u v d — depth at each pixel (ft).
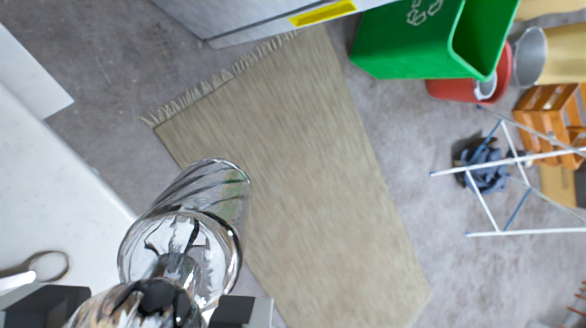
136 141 3.950
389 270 6.651
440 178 7.145
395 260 6.703
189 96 4.174
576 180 8.673
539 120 7.891
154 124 4.012
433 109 6.703
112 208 1.303
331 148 5.458
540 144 8.340
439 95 6.397
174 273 0.372
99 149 3.777
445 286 7.763
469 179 7.116
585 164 8.634
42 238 1.205
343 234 5.864
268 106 4.757
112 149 3.839
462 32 4.992
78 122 3.649
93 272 1.299
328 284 5.847
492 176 7.103
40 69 1.199
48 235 1.212
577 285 11.436
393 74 5.349
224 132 4.467
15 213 1.160
